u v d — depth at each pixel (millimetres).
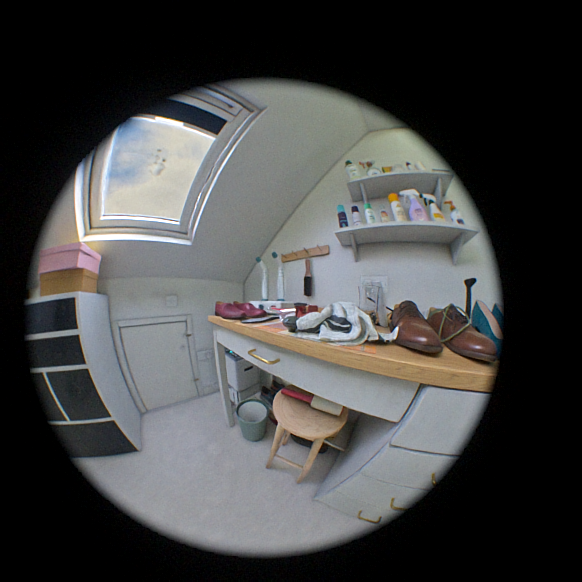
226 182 422
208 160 311
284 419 306
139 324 633
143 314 659
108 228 273
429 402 59
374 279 467
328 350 196
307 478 317
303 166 424
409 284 338
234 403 958
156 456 312
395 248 356
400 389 111
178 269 761
